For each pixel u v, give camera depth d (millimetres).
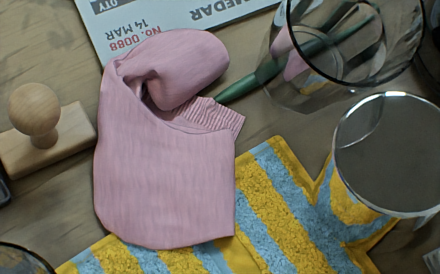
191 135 638
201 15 674
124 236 614
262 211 627
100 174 621
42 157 622
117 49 662
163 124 638
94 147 643
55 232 622
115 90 628
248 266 614
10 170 618
